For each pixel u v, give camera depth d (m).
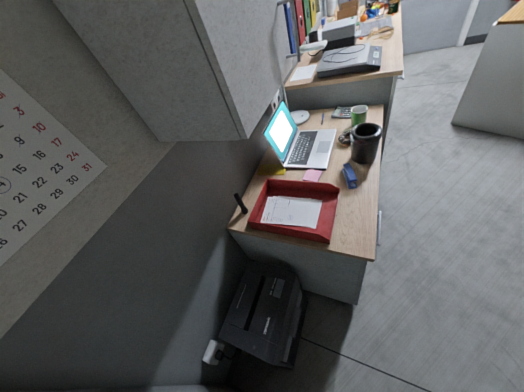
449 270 1.235
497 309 1.071
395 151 1.935
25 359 0.412
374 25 1.661
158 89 0.469
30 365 0.420
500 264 1.183
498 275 1.155
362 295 1.283
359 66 1.209
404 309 1.180
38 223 0.407
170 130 0.568
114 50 0.431
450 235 1.353
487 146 1.688
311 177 1.019
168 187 0.674
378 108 1.228
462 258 1.254
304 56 1.684
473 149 1.708
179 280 0.759
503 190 1.435
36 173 0.398
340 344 1.164
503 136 1.704
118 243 0.550
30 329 0.414
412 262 1.318
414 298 1.199
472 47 2.656
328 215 0.863
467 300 1.126
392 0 1.642
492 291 1.120
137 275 0.608
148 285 0.645
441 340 1.058
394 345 1.097
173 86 0.447
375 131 0.935
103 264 0.523
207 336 0.947
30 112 0.383
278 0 0.557
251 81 0.476
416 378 1.001
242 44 0.430
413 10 2.659
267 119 1.272
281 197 0.994
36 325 0.422
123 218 0.555
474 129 1.833
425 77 2.539
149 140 0.599
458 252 1.280
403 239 1.421
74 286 0.473
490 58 1.507
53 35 0.401
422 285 1.227
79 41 0.436
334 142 1.149
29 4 0.370
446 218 1.427
